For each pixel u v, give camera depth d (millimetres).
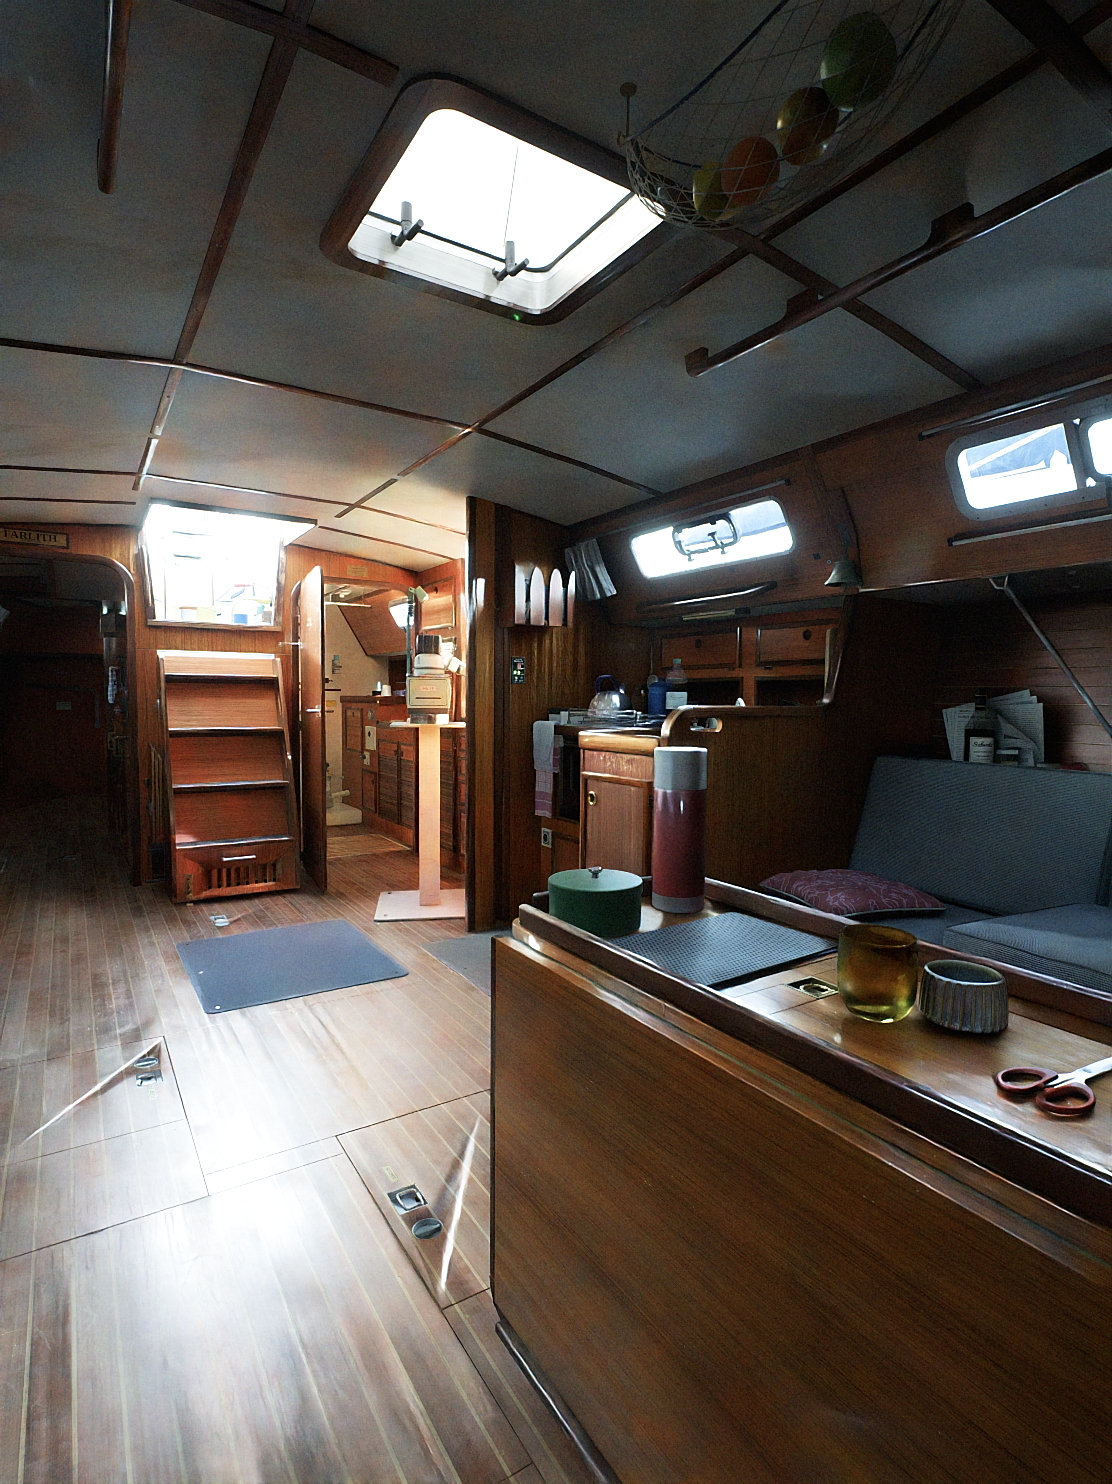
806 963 972
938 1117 577
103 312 1781
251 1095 2018
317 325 1873
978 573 2245
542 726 3432
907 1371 580
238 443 2756
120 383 2201
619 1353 893
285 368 2121
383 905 3811
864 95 810
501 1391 1163
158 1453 1064
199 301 1755
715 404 2237
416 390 2265
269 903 3884
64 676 7888
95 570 4313
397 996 2692
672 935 1059
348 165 1307
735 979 914
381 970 2936
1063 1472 489
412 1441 1084
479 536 3351
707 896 1274
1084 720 2456
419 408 2407
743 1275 722
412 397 2319
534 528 3510
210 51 1068
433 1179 1674
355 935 3363
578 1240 961
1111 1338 464
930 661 2903
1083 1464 479
